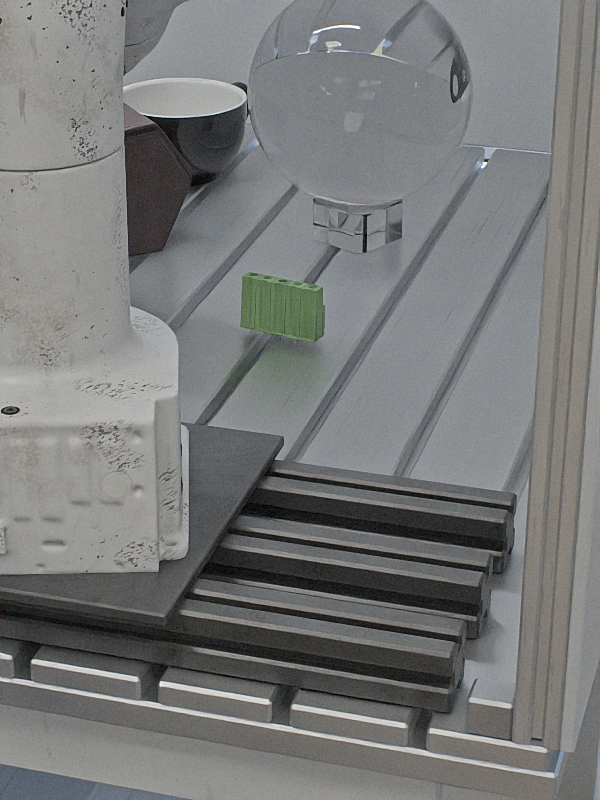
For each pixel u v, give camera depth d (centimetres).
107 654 85.6
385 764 82.3
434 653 80.8
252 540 89.0
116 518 83.9
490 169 146.1
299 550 88.2
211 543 87.6
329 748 82.8
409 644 81.2
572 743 79.2
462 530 91.7
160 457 85.1
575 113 68.4
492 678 84.4
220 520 89.5
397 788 83.9
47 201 81.5
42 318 83.8
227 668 84.0
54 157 80.8
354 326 119.1
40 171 81.0
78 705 85.7
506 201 139.7
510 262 131.5
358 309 121.5
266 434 97.5
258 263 128.4
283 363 114.0
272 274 126.7
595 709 179.9
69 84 79.6
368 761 82.5
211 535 88.2
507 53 147.3
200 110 146.8
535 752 79.9
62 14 78.3
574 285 71.3
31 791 127.4
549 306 71.4
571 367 72.2
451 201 140.2
